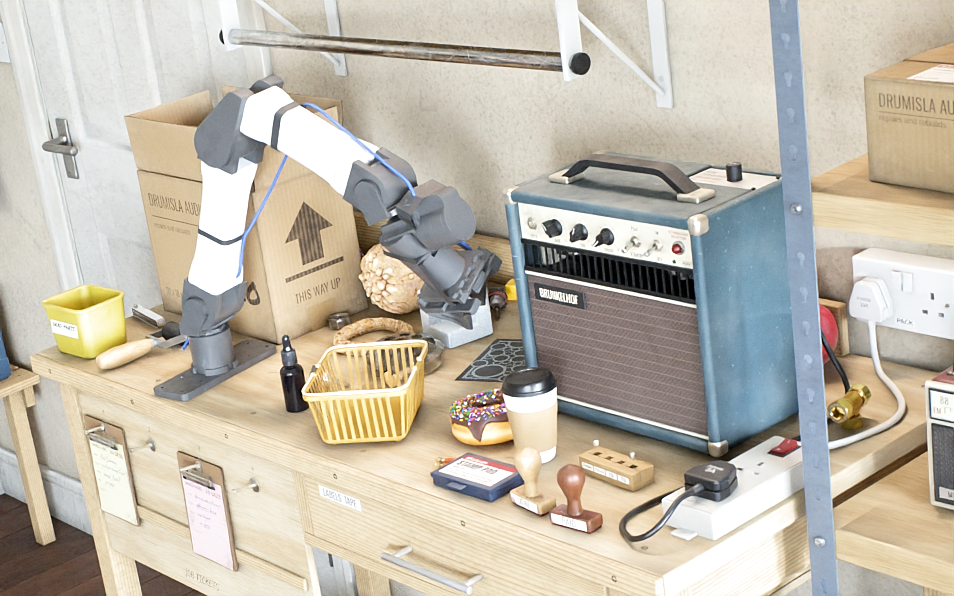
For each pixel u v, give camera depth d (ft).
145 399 8.673
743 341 6.928
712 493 6.470
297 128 7.814
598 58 8.448
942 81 5.721
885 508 6.590
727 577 6.641
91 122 12.351
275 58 10.428
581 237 7.172
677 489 6.803
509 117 9.058
